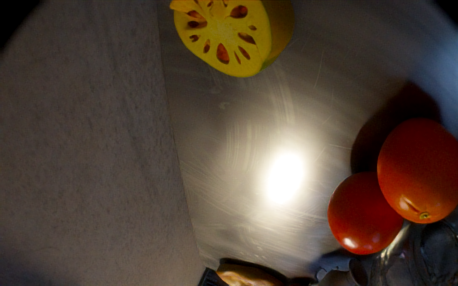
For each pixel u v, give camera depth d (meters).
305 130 0.221
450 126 0.142
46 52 0.151
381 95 0.157
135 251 0.525
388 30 0.113
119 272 0.474
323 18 0.128
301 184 0.289
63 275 0.290
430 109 0.142
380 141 0.193
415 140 0.128
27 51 0.128
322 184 0.274
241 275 0.630
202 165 0.335
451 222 0.222
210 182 0.364
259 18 0.097
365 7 0.107
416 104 0.146
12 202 0.176
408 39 0.110
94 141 0.285
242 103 0.223
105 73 0.249
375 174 0.201
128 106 0.327
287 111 0.211
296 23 0.139
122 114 0.321
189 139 0.298
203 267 1.543
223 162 0.312
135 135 0.377
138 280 0.589
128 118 0.339
